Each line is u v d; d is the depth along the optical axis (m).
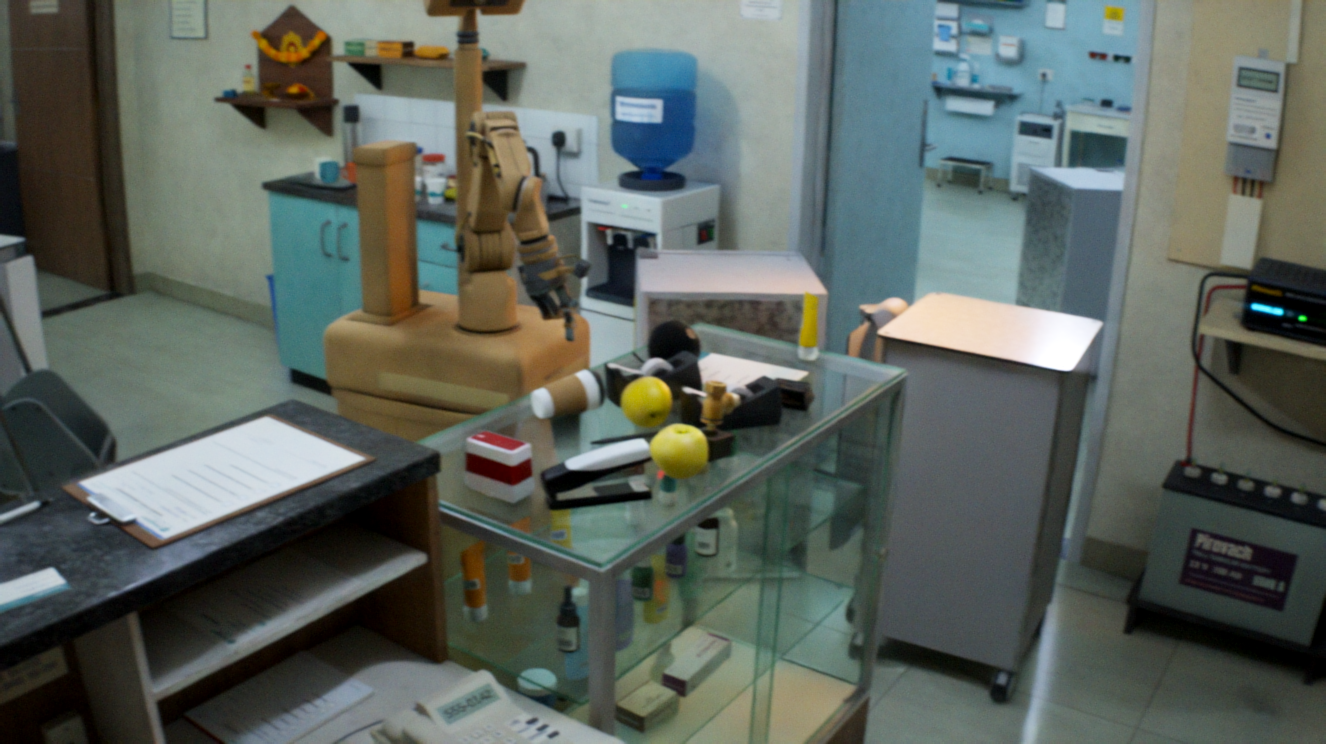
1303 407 2.924
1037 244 5.110
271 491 1.344
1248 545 2.805
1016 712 2.727
